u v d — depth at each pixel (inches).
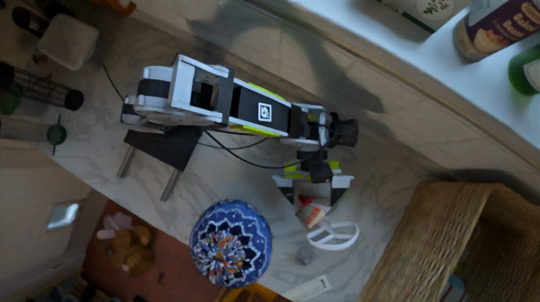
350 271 24.40
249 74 25.29
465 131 14.19
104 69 25.36
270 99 13.27
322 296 24.28
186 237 24.56
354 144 16.67
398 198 24.72
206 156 24.92
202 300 59.16
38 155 33.83
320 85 19.97
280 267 24.43
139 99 10.01
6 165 28.84
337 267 24.42
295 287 24.33
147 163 24.89
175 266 59.55
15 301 39.48
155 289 59.26
